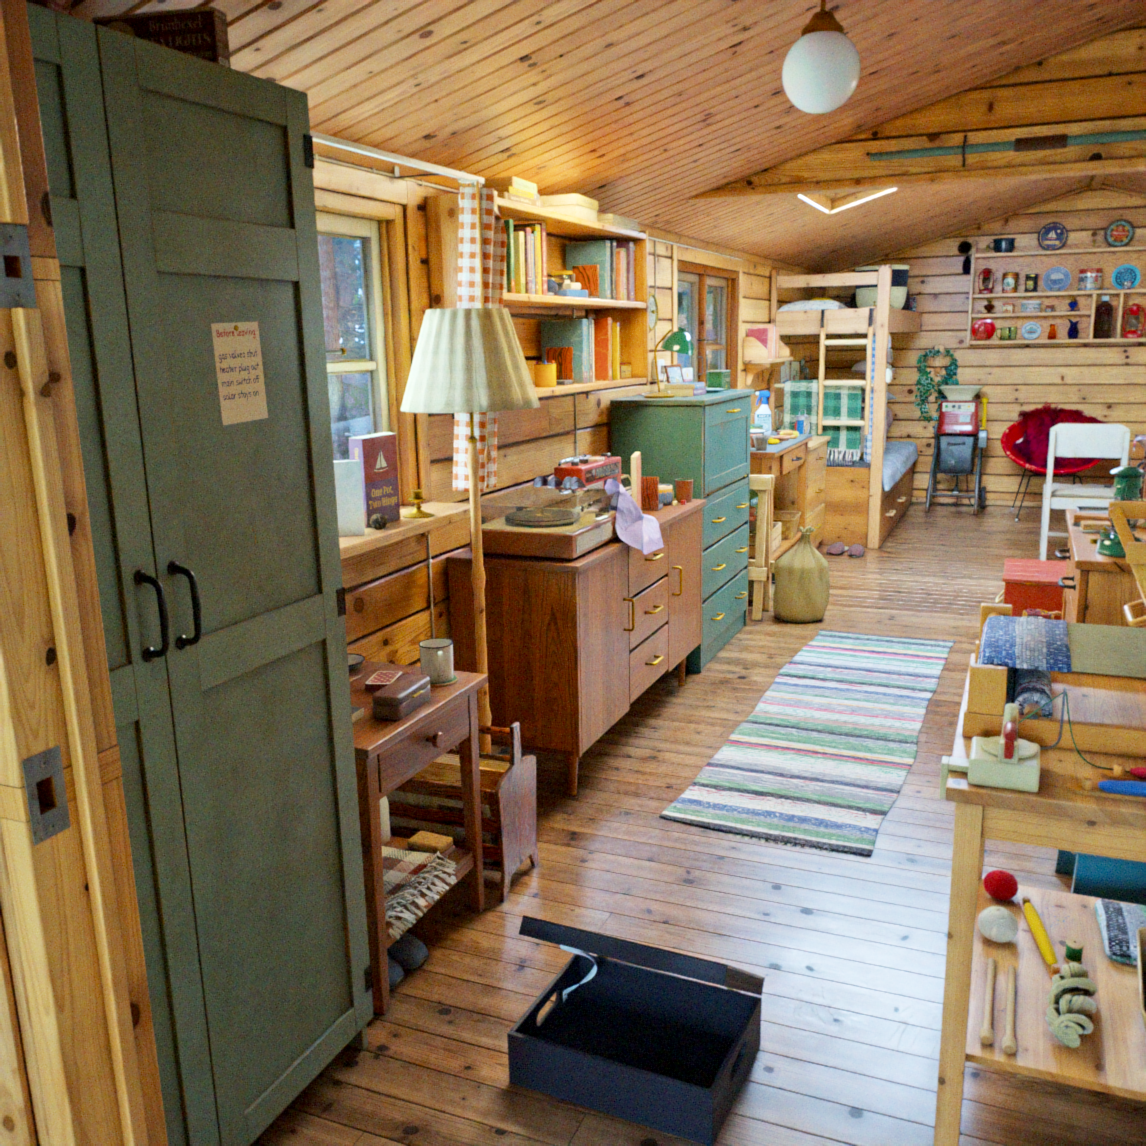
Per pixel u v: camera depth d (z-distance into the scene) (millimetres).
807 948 2414
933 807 3116
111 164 1359
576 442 4032
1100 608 2653
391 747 2155
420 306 2935
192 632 1551
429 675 2408
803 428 6304
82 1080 909
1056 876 2708
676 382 4578
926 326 8389
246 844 1707
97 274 1349
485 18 2114
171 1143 1594
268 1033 1793
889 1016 2167
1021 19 3178
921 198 6066
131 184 1390
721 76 2890
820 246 6822
